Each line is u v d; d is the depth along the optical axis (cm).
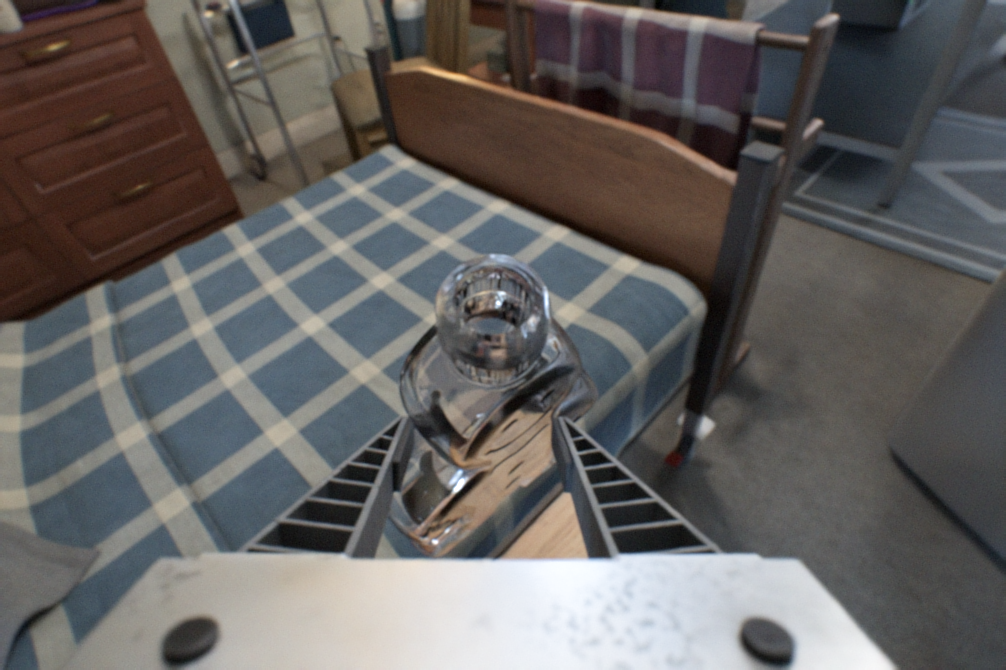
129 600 7.0
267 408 80.8
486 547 70.8
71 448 78.2
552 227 106.2
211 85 243.5
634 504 12.1
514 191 119.2
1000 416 97.1
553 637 6.5
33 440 79.8
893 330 153.7
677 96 107.1
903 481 121.9
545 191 111.8
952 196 194.7
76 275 197.9
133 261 212.6
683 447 123.9
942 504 117.3
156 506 69.7
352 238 111.2
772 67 237.2
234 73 248.0
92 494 72.1
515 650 6.3
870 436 130.8
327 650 6.2
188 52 231.7
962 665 96.5
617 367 80.2
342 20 272.2
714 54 97.8
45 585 61.5
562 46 118.7
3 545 63.2
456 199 117.4
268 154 274.6
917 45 238.3
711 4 267.7
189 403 83.1
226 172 263.8
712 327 98.2
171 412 82.2
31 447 78.8
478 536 67.0
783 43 89.8
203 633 6.2
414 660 6.1
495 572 7.6
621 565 7.8
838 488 122.4
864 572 109.3
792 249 183.6
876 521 116.2
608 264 96.2
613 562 7.9
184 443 77.6
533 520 47.0
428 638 6.4
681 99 107.4
